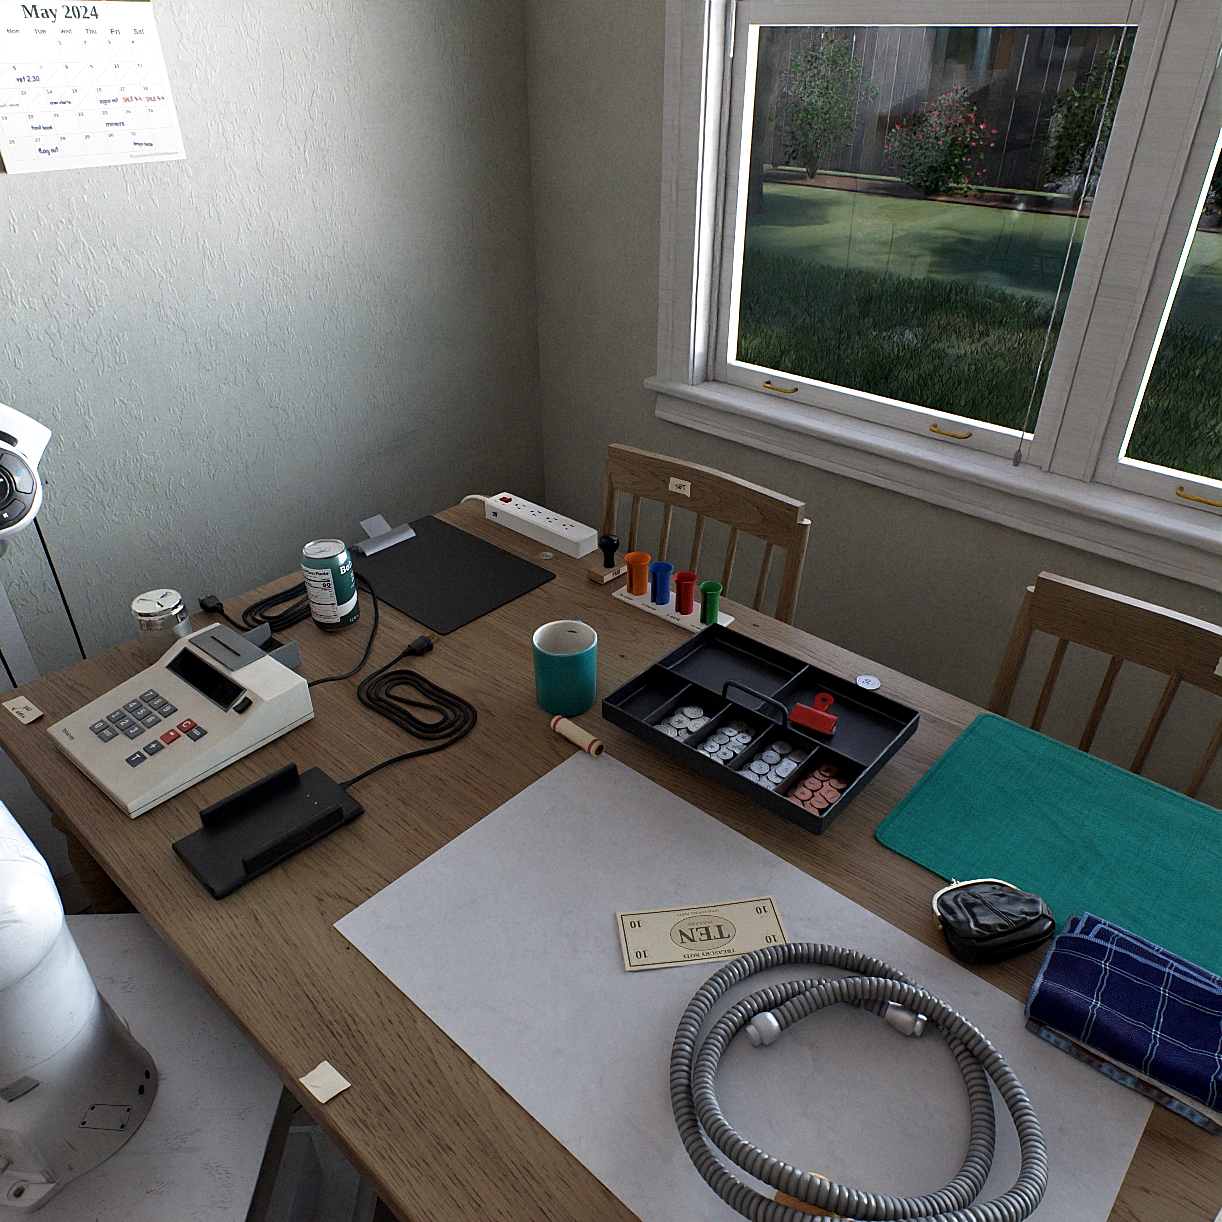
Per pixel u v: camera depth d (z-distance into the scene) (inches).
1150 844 38.04
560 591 55.23
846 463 73.28
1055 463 65.04
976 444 68.73
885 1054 30.26
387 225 75.21
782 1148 27.70
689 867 36.99
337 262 73.10
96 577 67.80
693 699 43.91
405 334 80.29
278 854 36.58
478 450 91.59
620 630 51.66
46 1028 30.17
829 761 39.85
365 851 37.70
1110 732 68.22
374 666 48.66
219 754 41.21
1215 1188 26.81
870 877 36.63
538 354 93.00
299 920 34.77
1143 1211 26.28
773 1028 29.98
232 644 45.74
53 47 54.40
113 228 60.42
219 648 45.44
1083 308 60.23
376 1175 27.05
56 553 65.08
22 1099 30.86
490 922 34.68
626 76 73.46
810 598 82.17
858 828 38.88
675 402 82.90
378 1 68.08
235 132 63.92
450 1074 29.66
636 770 41.88
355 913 35.01
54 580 65.64
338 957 33.38
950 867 36.95
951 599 72.68
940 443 70.10
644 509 91.81
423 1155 27.52
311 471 78.18
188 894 35.79
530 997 31.99
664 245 76.55
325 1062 29.97
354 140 70.54
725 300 78.44
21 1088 30.61
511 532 61.70
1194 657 43.58
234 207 65.68
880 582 76.51
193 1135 34.00
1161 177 54.31
